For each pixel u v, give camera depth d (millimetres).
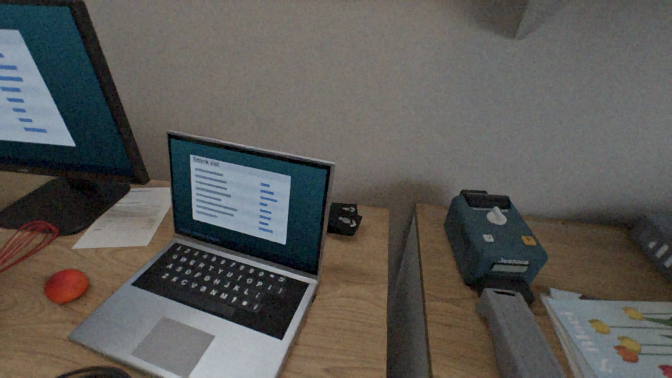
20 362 418
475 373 423
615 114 567
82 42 444
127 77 693
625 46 501
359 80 609
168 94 702
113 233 627
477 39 531
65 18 427
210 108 706
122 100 734
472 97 592
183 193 558
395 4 520
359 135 683
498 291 466
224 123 724
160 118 747
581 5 479
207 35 605
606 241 650
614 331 460
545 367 362
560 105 574
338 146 710
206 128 742
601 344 443
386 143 684
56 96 499
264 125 709
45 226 598
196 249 577
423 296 532
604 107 563
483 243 497
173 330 446
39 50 459
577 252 621
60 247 593
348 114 657
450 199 748
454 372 423
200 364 408
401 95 613
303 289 510
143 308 474
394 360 797
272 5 553
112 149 545
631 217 693
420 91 602
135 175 572
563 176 660
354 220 619
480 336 467
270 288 509
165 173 859
